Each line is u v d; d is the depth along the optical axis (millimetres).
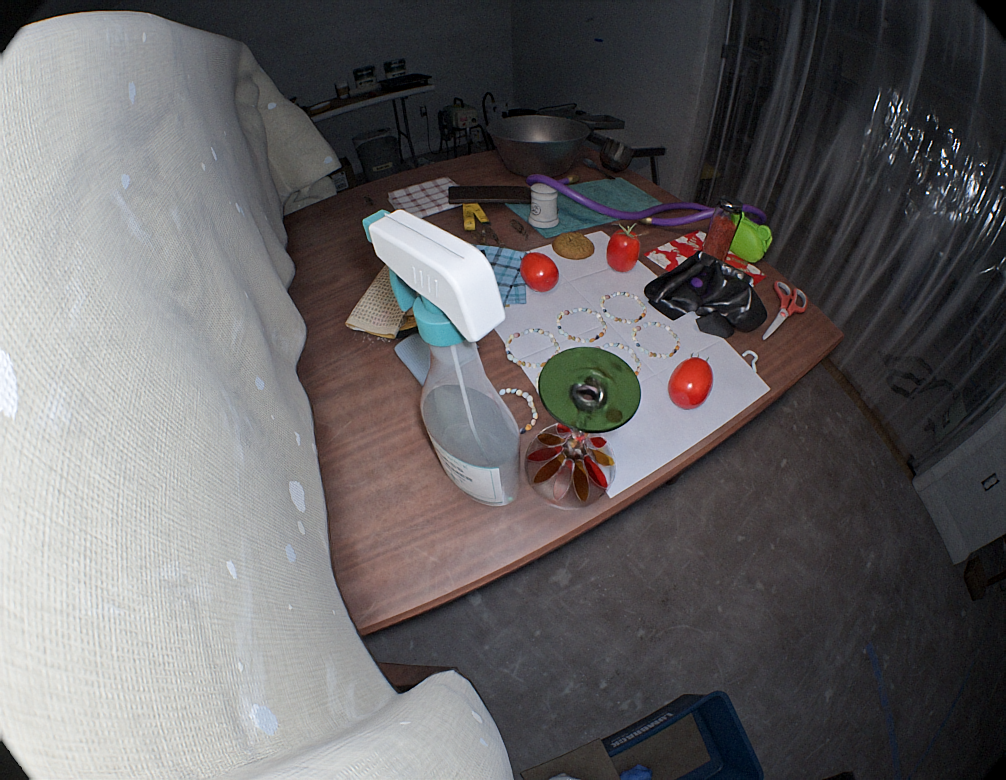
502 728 762
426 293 187
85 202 75
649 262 608
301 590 224
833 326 527
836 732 558
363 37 1822
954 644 525
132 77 87
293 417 339
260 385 294
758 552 999
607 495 383
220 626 121
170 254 173
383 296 534
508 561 347
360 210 757
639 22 1312
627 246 534
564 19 1717
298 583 224
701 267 485
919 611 708
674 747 677
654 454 406
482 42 2238
